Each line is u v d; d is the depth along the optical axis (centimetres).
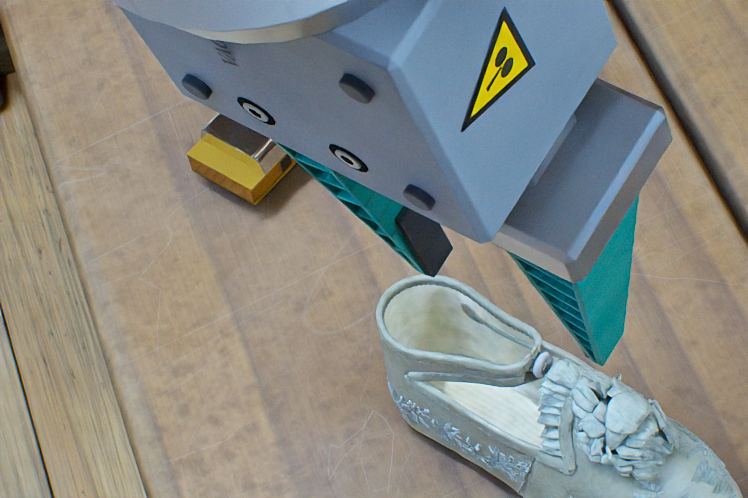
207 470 62.0
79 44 73.1
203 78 39.7
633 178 39.6
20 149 187.3
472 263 65.2
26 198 183.7
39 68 72.6
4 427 169.6
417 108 34.1
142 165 69.4
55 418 169.4
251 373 63.8
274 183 67.2
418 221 49.6
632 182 39.6
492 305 58.6
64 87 71.9
